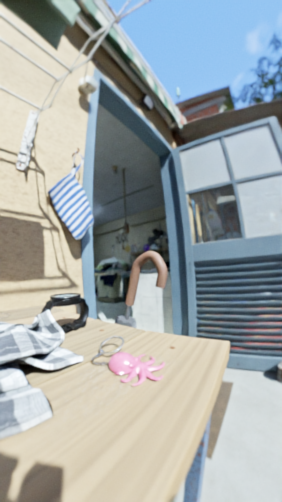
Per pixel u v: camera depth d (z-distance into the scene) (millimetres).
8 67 328
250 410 654
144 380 117
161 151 1499
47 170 482
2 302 354
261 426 535
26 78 383
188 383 107
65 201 510
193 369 125
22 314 323
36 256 448
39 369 126
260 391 774
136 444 59
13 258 391
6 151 366
